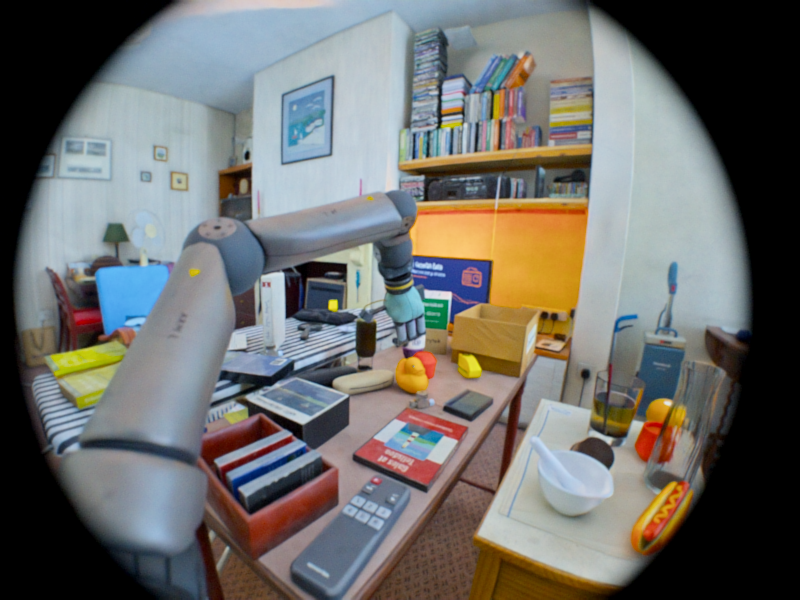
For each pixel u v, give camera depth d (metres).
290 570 0.301
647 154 1.661
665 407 0.531
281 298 0.896
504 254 2.241
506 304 2.281
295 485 0.385
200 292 0.306
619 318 1.859
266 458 0.398
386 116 2.099
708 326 1.532
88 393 0.508
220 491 0.355
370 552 0.333
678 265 1.656
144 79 2.719
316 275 3.334
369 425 0.624
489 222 2.270
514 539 0.367
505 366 0.896
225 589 0.880
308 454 0.412
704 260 1.568
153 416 0.222
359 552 0.324
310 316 1.174
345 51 2.210
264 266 0.427
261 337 0.980
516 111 1.781
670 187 1.620
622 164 1.490
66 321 2.329
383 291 2.325
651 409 0.554
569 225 1.977
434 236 2.528
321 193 2.527
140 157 3.043
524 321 1.101
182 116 3.307
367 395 0.750
